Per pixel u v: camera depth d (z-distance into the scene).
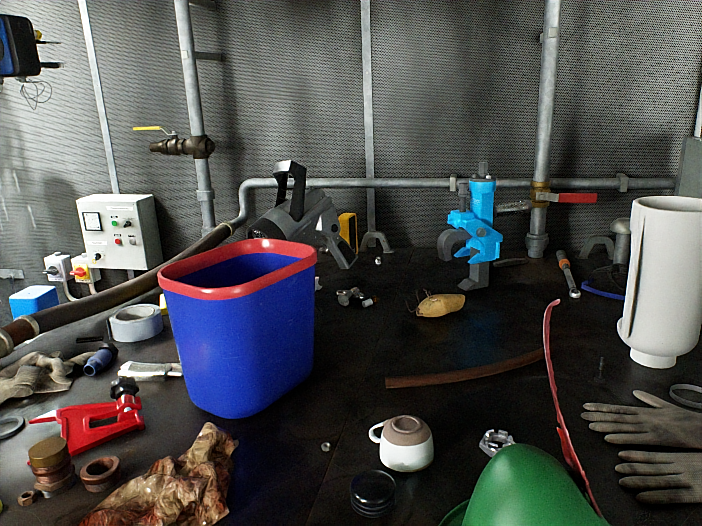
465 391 0.941
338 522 0.672
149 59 1.883
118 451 0.823
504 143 1.702
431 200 1.813
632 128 1.606
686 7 1.482
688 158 1.473
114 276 2.211
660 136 1.596
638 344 0.968
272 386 0.893
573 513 0.535
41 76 1.999
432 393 0.940
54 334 1.236
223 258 0.990
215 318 0.799
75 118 2.022
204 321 0.806
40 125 2.066
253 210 1.974
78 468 0.790
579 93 1.609
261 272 1.043
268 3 1.732
